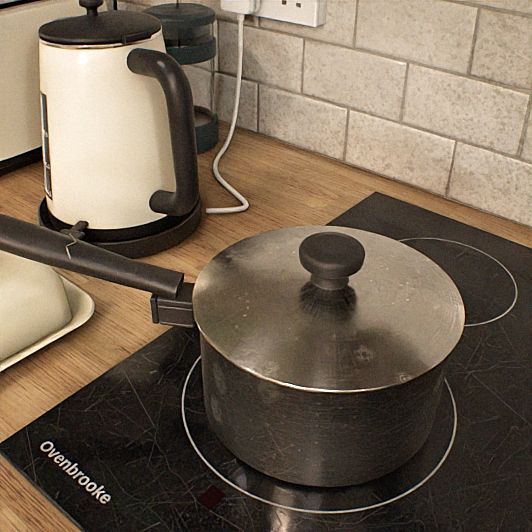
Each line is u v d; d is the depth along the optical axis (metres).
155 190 0.633
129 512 0.395
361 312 0.396
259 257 0.448
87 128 0.581
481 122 0.702
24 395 0.484
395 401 0.376
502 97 0.673
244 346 0.379
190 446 0.442
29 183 0.783
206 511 0.398
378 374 0.363
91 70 0.556
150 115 0.599
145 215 0.637
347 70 0.783
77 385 0.496
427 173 0.776
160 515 0.394
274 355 0.372
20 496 0.407
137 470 0.423
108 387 0.487
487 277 0.624
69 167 0.605
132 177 0.612
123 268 0.436
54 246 0.433
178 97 0.536
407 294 0.415
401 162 0.793
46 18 0.756
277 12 0.779
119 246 0.631
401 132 0.774
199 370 0.506
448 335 0.394
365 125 0.802
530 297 0.598
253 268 0.435
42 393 0.487
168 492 0.409
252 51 0.864
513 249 0.669
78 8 0.790
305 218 0.724
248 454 0.417
